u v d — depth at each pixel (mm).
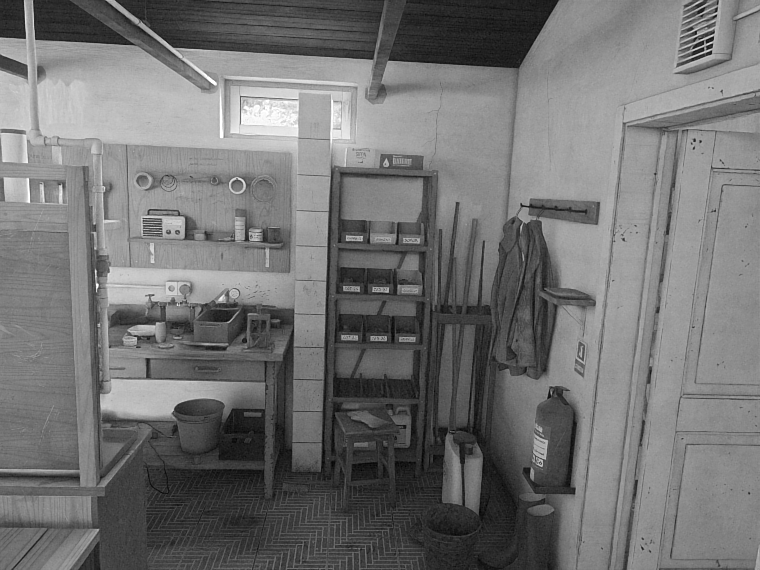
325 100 3300
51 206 1557
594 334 2390
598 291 2366
